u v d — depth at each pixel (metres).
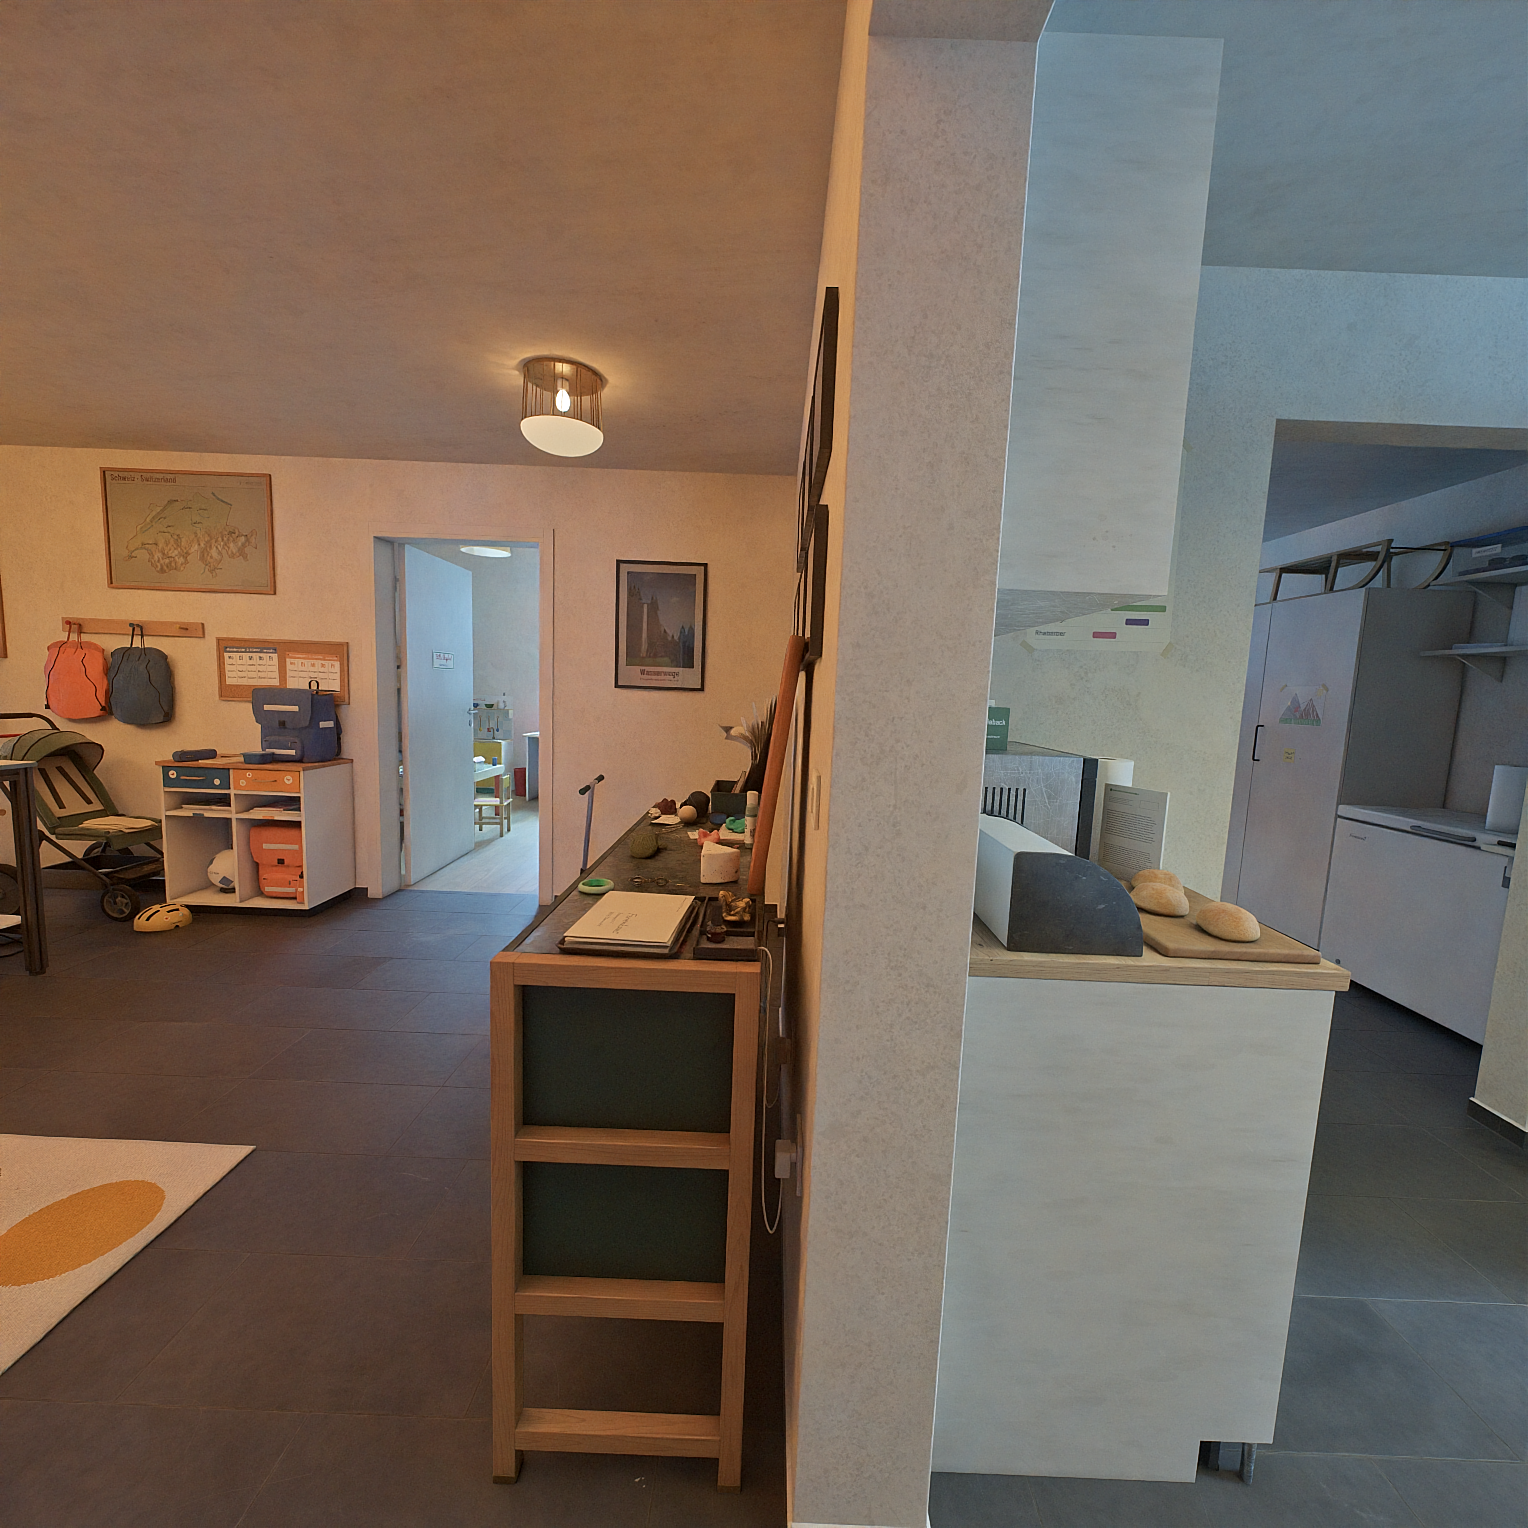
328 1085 2.082
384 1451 1.107
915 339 0.801
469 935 3.341
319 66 1.272
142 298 2.102
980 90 0.771
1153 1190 1.051
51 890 3.753
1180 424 0.924
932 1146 0.915
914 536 0.827
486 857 4.811
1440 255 1.670
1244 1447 1.109
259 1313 1.336
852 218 0.855
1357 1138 2.024
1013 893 1.025
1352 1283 1.509
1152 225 0.897
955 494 0.821
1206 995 1.016
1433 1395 1.267
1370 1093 2.267
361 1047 2.301
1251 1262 1.064
